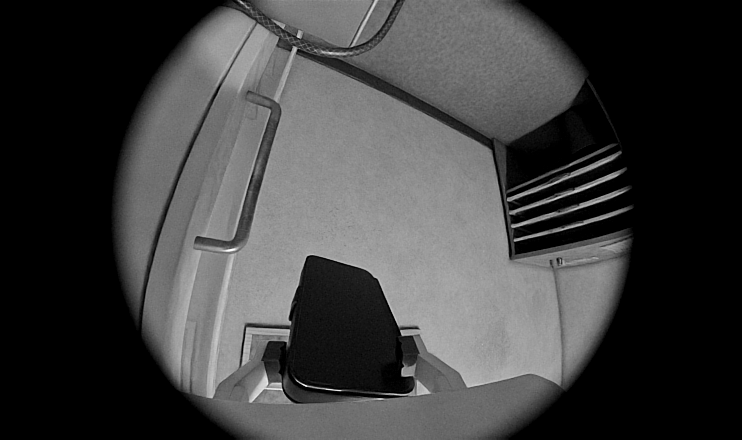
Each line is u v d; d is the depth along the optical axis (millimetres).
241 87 203
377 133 1093
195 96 177
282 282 703
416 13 887
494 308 1125
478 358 981
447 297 998
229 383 94
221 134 183
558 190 1254
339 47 234
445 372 108
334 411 81
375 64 1140
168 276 137
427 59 1094
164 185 149
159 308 128
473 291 1086
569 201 1183
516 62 1046
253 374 105
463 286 1064
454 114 1430
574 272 1425
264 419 74
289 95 920
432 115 1344
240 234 193
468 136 1488
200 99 178
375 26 953
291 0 186
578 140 1179
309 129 917
